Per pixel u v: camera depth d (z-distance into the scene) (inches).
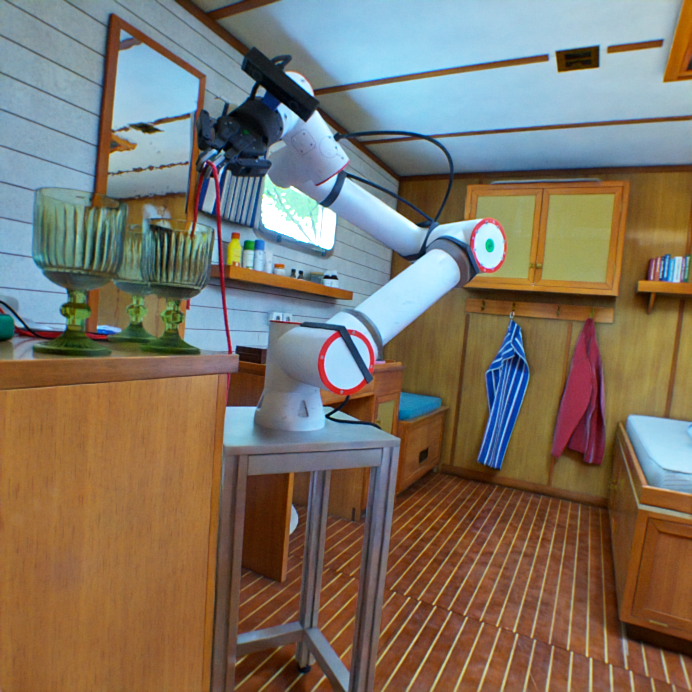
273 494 65.67
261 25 65.14
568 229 101.28
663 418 101.41
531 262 104.83
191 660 23.86
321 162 32.40
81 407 17.10
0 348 17.46
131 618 20.12
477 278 110.54
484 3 56.31
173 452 21.41
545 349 112.76
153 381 19.97
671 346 100.41
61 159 48.90
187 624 23.34
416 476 108.77
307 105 27.01
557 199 102.16
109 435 18.30
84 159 51.17
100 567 18.48
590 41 61.21
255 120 26.96
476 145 101.79
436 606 63.10
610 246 97.29
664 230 100.41
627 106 77.10
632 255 103.51
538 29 60.10
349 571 70.56
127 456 19.17
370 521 37.60
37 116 46.10
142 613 20.65
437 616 60.79
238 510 31.15
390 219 40.85
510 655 53.89
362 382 33.21
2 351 16.64
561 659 53.68
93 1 49.35
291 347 34.47
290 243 87.69
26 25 43.89
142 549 20.33
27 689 16.14
